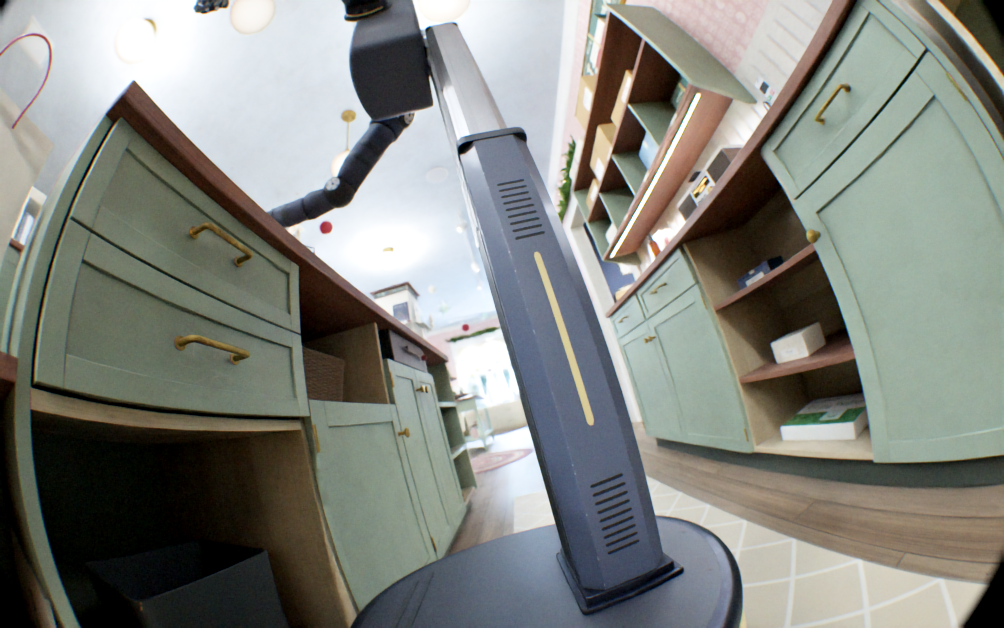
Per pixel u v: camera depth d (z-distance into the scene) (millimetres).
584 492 297
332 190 780
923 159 152
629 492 294
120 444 345
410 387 1128
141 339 195
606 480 300
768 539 420
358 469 579
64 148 700
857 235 346
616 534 277
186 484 423
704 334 998
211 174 315
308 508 418
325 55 1497
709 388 1013
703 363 1033
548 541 469
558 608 262
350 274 4192
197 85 1202
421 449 1019
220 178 335
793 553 324
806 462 557
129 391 161
